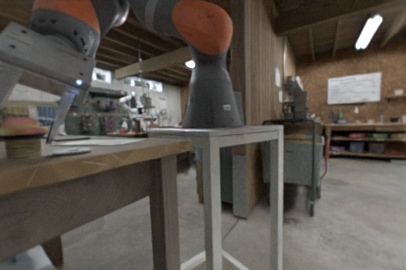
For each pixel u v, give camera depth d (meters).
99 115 4.403
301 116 2.558
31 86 0.304
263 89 2.101
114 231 1.558
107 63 4.196
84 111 4.140
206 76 0.637
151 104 5.501
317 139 2.023
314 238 1.387
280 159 0.683
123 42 3.206
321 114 4.505
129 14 2.406
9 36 0.276
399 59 3.688
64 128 3.839
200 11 0.573
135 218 1.762
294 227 1.536
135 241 1.416
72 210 0.254
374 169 3.165
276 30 2.518
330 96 4.362
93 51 0.471
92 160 0.223
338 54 4.220
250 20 1.682
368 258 1.175
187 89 6.755
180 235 1.475
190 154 3.843
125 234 1.511
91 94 4.258
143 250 1.313
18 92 3.239
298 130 2.383
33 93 3.414
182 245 1.354
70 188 0.251
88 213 0.271
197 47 0.648
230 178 1.795
